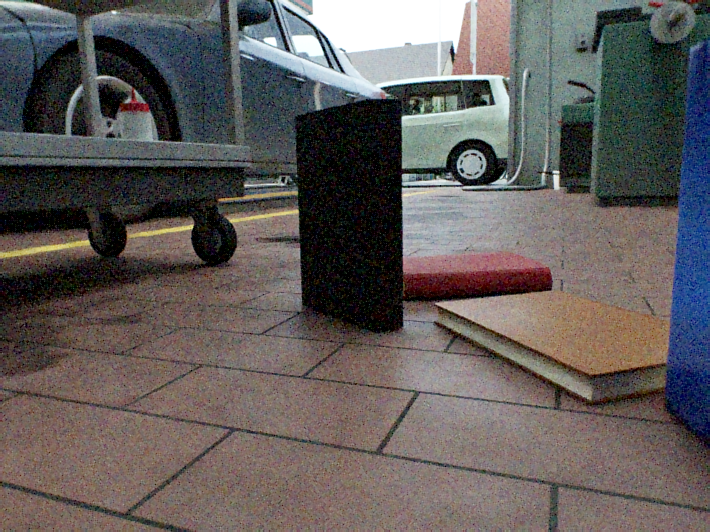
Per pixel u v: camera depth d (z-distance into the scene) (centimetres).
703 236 32.8
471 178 711.3
